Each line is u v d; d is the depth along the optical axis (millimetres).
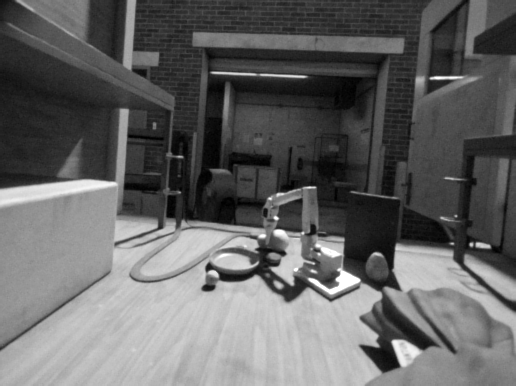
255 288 611
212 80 6599
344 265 791
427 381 193
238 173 4114
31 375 342
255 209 4005
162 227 1006
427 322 383
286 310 533
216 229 1046
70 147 916
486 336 349
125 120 1158
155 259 727
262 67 3497
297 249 898
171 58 3269
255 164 7544
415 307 414
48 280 448
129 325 451
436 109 1658
